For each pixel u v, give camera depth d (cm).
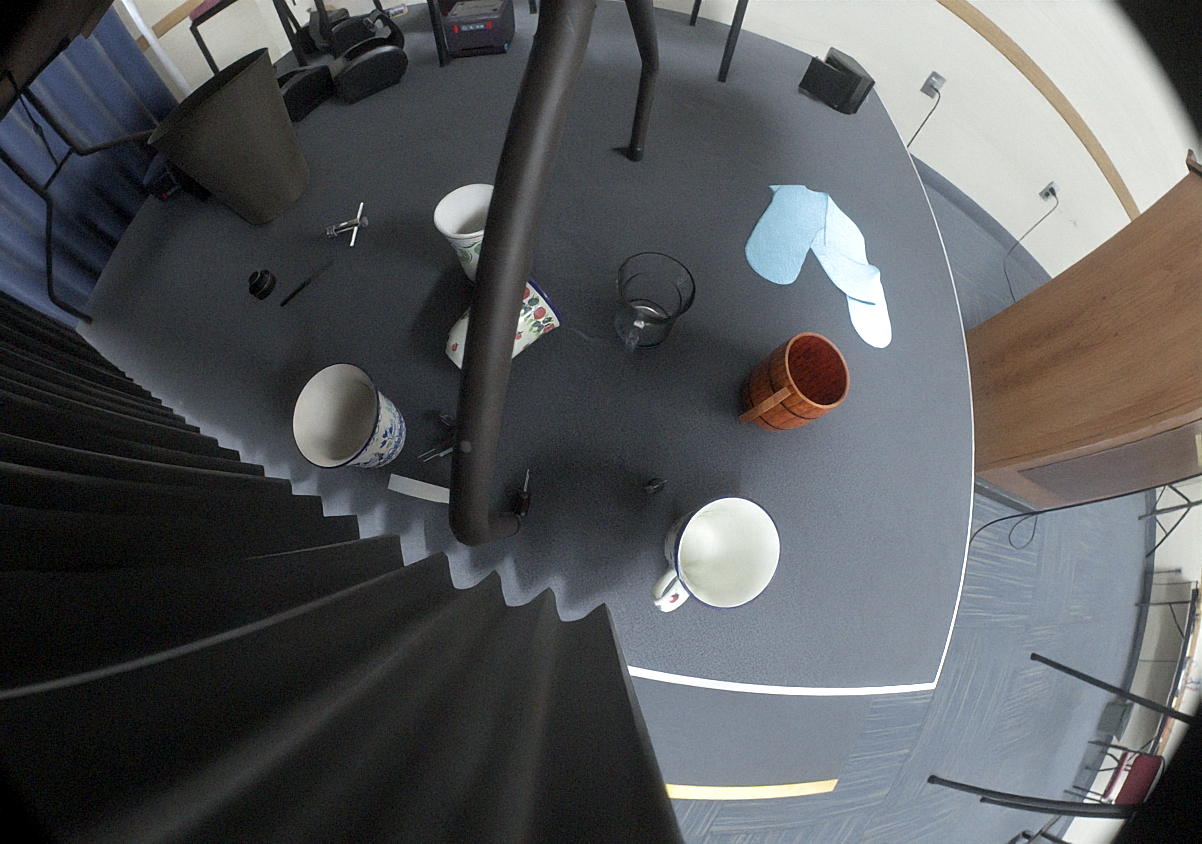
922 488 42.3
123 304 50.1
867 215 55.3
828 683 35.9
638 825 7.6
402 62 59.0
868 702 46.6
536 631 22.8
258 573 15.6
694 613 38.8
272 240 51.7
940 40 44.1
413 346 46.2
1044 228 72.8
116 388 29.3
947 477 42.7
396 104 61.6
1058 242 70.9
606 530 41.1
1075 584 59.3
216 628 11.2
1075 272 31.7
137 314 49.0
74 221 40.4
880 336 47.8
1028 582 62.9
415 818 7.0
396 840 5.8
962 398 46.2
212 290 49.4
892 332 48.6
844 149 61.1
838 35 67.1
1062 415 38.0
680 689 49.2
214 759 5.0
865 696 47.1
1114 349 22.4
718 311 48.1
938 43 45.7
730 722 47.4
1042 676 50.8
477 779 8.5
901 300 50.4
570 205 52.3
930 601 37.9
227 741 6.1
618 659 21.3
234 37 70.8
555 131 13.2
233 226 53.5
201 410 43.6
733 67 68.6
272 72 31.8
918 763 50.9
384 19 46.9
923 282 51.9
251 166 40.5
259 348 46.2
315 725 7.5
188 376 45.1
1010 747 43.8
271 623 11.4
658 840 6.6
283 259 50.4
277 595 16.6
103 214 52.4
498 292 15.9
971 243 97.4
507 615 31.8
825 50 75.6
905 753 52.8
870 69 72.8
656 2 81.7
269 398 44.3
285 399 44.3
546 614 27.5
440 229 36.7
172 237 54.5
